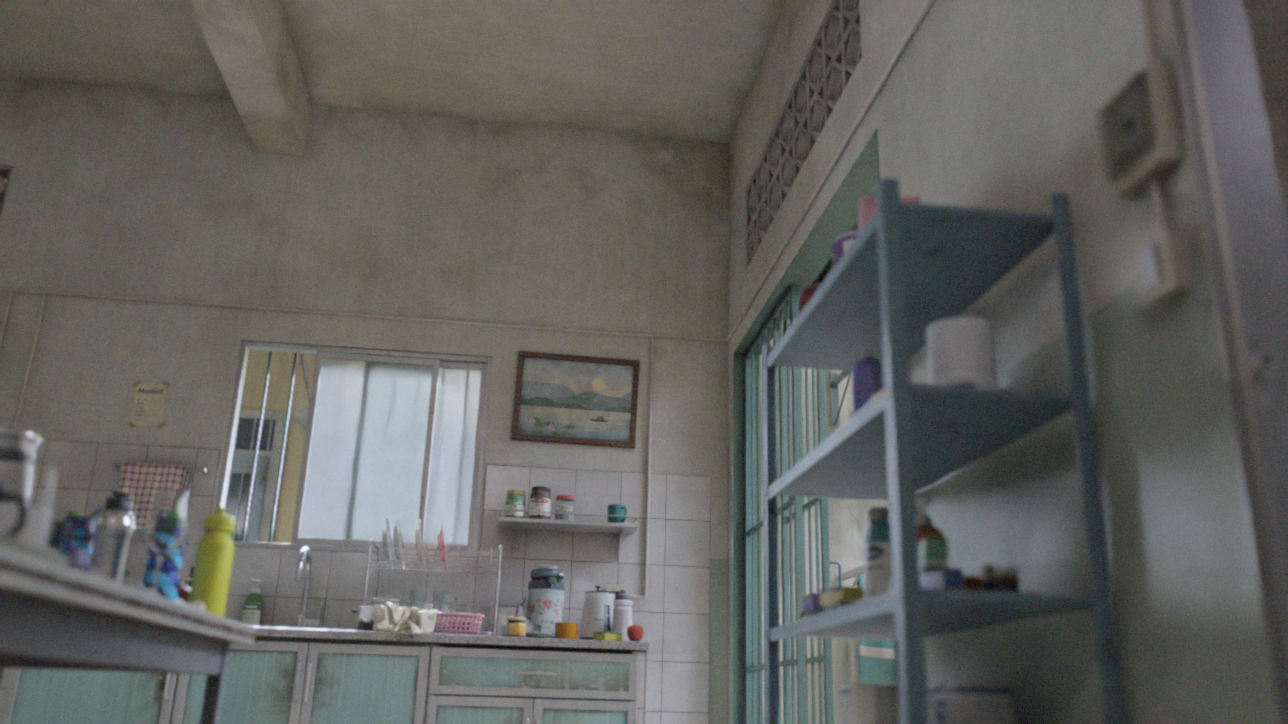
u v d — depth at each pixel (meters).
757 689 4.248
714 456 4.658
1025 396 1.653
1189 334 1.447
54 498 4.247
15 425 4.310
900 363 1.641
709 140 5.148
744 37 4.358
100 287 4.549
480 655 3.715
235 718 3.557
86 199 4.665
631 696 3.736
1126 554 1.562
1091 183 1.731
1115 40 1.687
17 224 4.590
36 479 4.261
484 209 4.891
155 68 4.697
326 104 4.939
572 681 3.725
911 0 2.665
